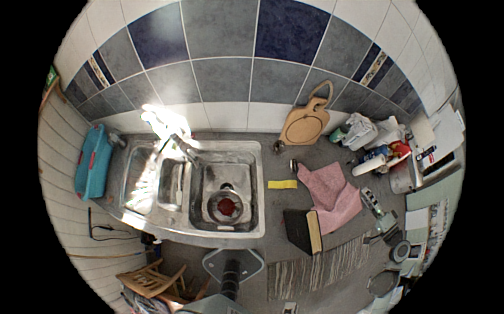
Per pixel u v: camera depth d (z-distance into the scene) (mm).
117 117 452
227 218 610
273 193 562
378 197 550
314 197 556
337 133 636
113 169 493
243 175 760
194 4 149
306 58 310
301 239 329
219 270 775
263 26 229
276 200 547
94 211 322
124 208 405
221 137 676
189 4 145
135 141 606
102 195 377
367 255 880
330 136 705
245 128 675
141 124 556
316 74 360
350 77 341
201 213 621
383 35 131
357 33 180
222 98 469
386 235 132
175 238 409
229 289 408
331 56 285
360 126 522
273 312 556
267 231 477
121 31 115
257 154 645
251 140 682
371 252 892
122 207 404
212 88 419
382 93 362
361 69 294
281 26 225
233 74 372
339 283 717
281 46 282
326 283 766
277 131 709
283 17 200
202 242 424
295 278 883
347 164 638
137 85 326
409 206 1026
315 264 970
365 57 243
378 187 586
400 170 502
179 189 601
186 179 552
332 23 184
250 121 617
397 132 463
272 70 361
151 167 558
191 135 665
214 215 595
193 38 239
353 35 192
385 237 131
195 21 195
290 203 543
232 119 596
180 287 669
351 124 542
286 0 154
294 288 794
